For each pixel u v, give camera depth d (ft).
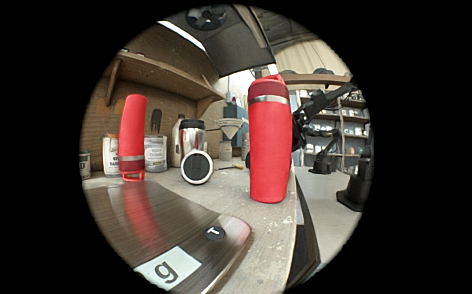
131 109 0.600
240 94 4.035
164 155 1.247
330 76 3.650
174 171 1.257
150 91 1.322
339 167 4.842
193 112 2.202
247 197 0.626
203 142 1.010
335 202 0.676
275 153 0.491
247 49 1.861
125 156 0.596
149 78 1.086
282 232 0.288
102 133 0.765
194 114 2.232
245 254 0.216
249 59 2.087
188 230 0.249
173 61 1.523
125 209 0.254
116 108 0.894
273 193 0.509
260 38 1.177
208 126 2.633
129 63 0.627
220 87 2.925
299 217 3.934
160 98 1.514
